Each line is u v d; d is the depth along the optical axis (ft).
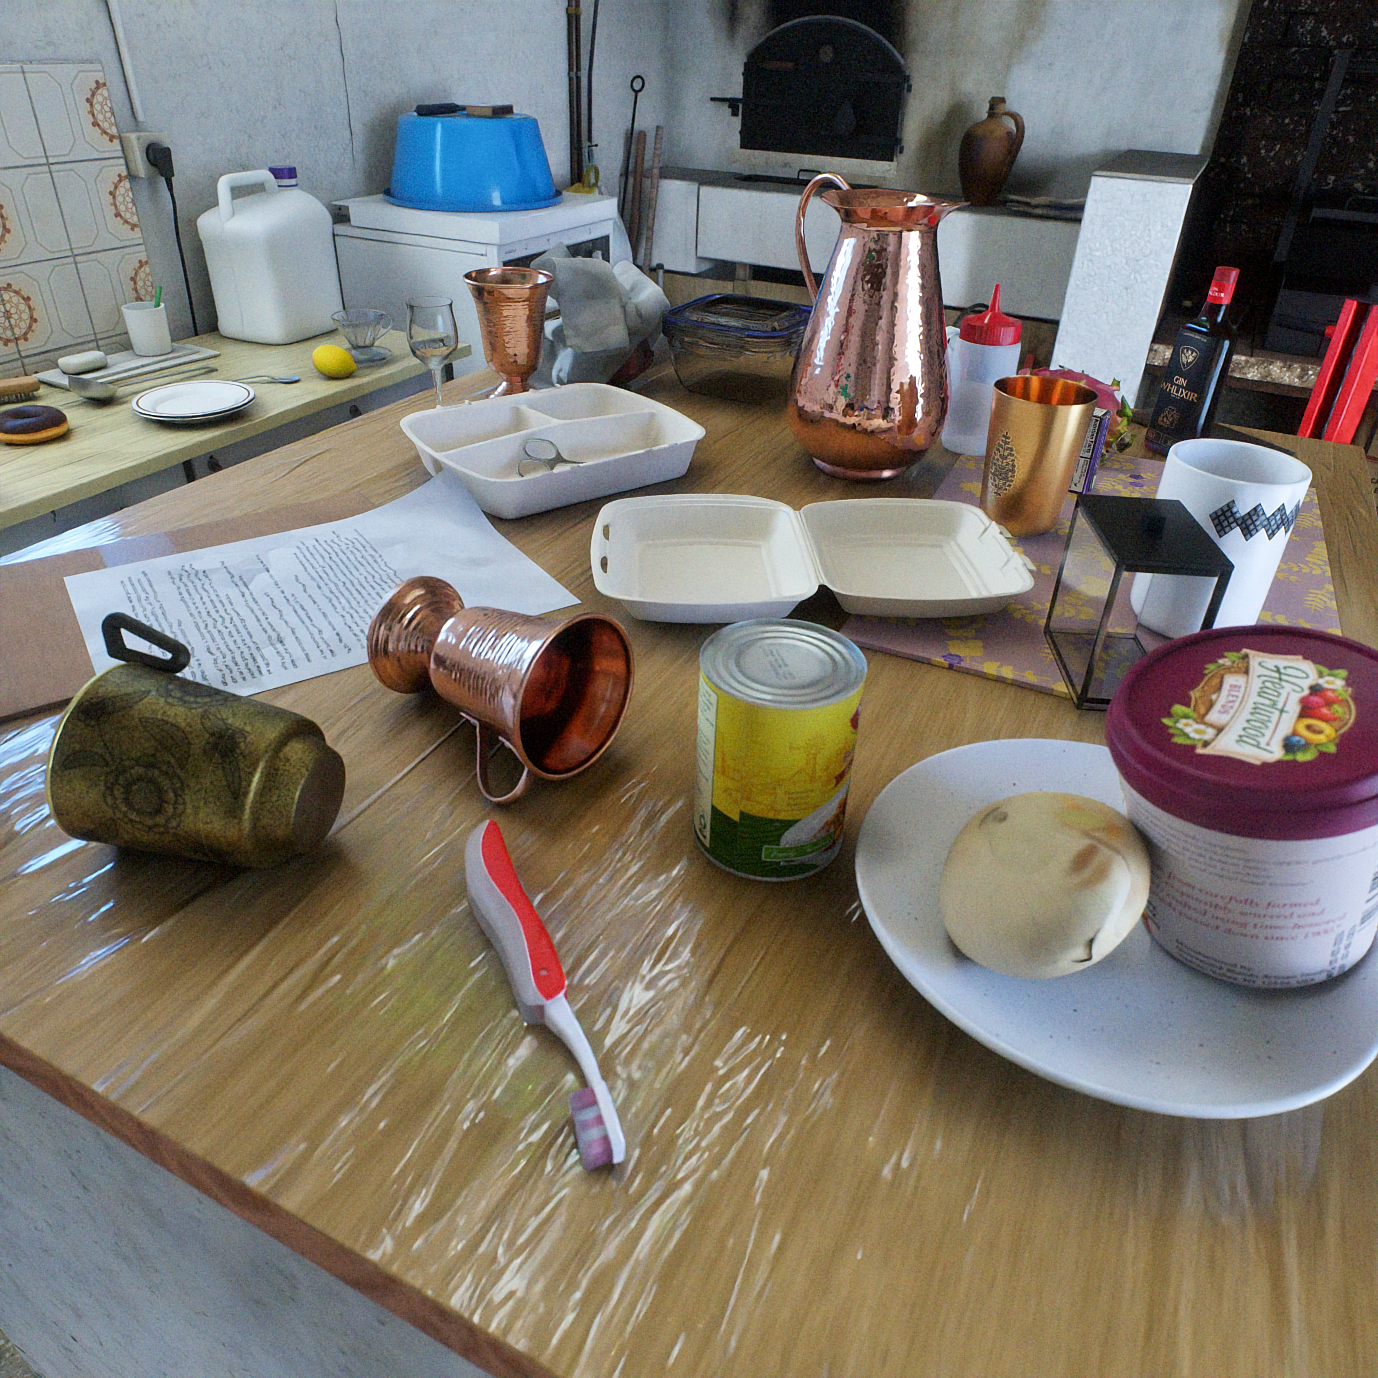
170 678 1.543
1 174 5.589
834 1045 1.331
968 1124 1.240
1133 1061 1.258
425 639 1.874
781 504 2.593
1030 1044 1.247
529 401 3.181
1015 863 1.294
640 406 3.201
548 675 1.908
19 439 5.011
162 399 5.566
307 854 1.601
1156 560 1.817
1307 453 3.382
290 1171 1.160
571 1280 1.069
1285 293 8.086
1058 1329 1.043
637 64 10.893
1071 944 1.237
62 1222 1.844
